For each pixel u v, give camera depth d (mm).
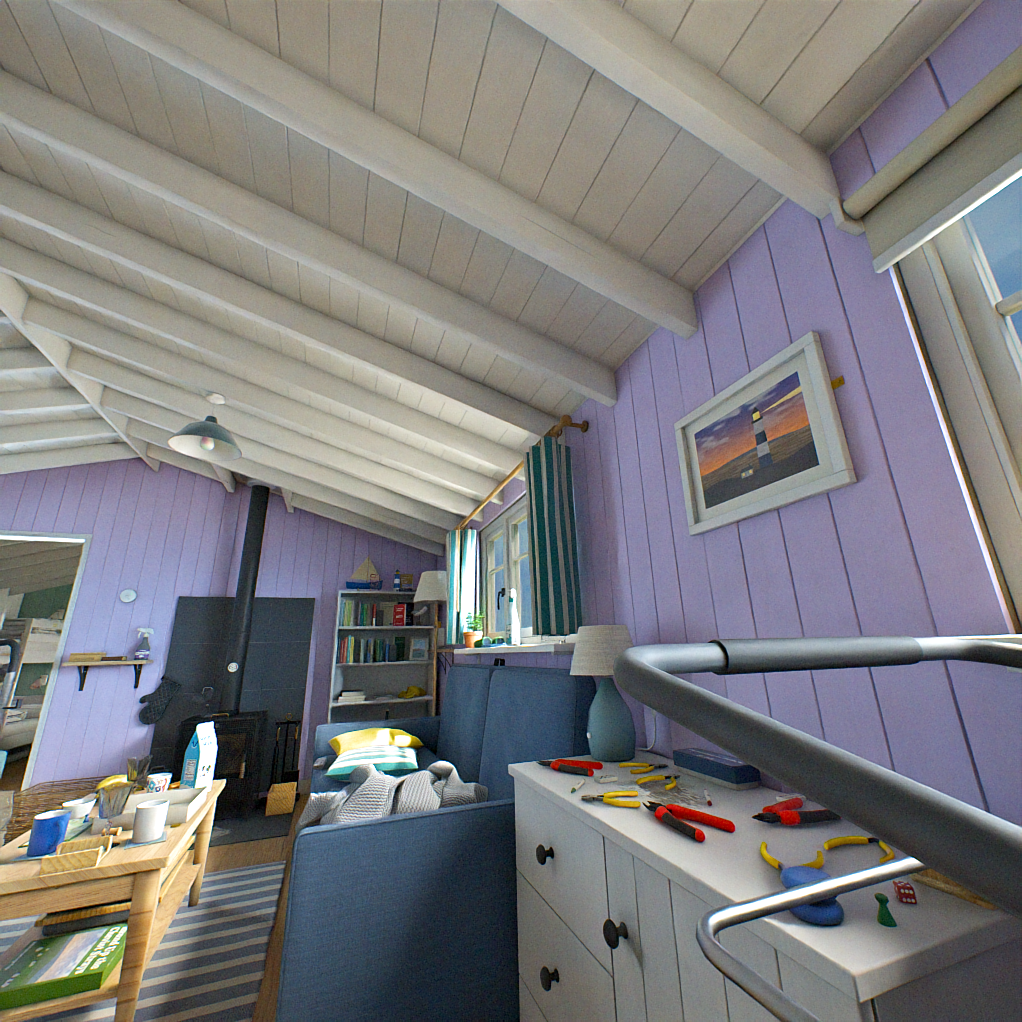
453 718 2641
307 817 1416
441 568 4178
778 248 1047
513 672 1969
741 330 1131
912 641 456
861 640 435
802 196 923
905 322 791
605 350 1593
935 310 777
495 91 992
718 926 275
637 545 1450
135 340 2258
